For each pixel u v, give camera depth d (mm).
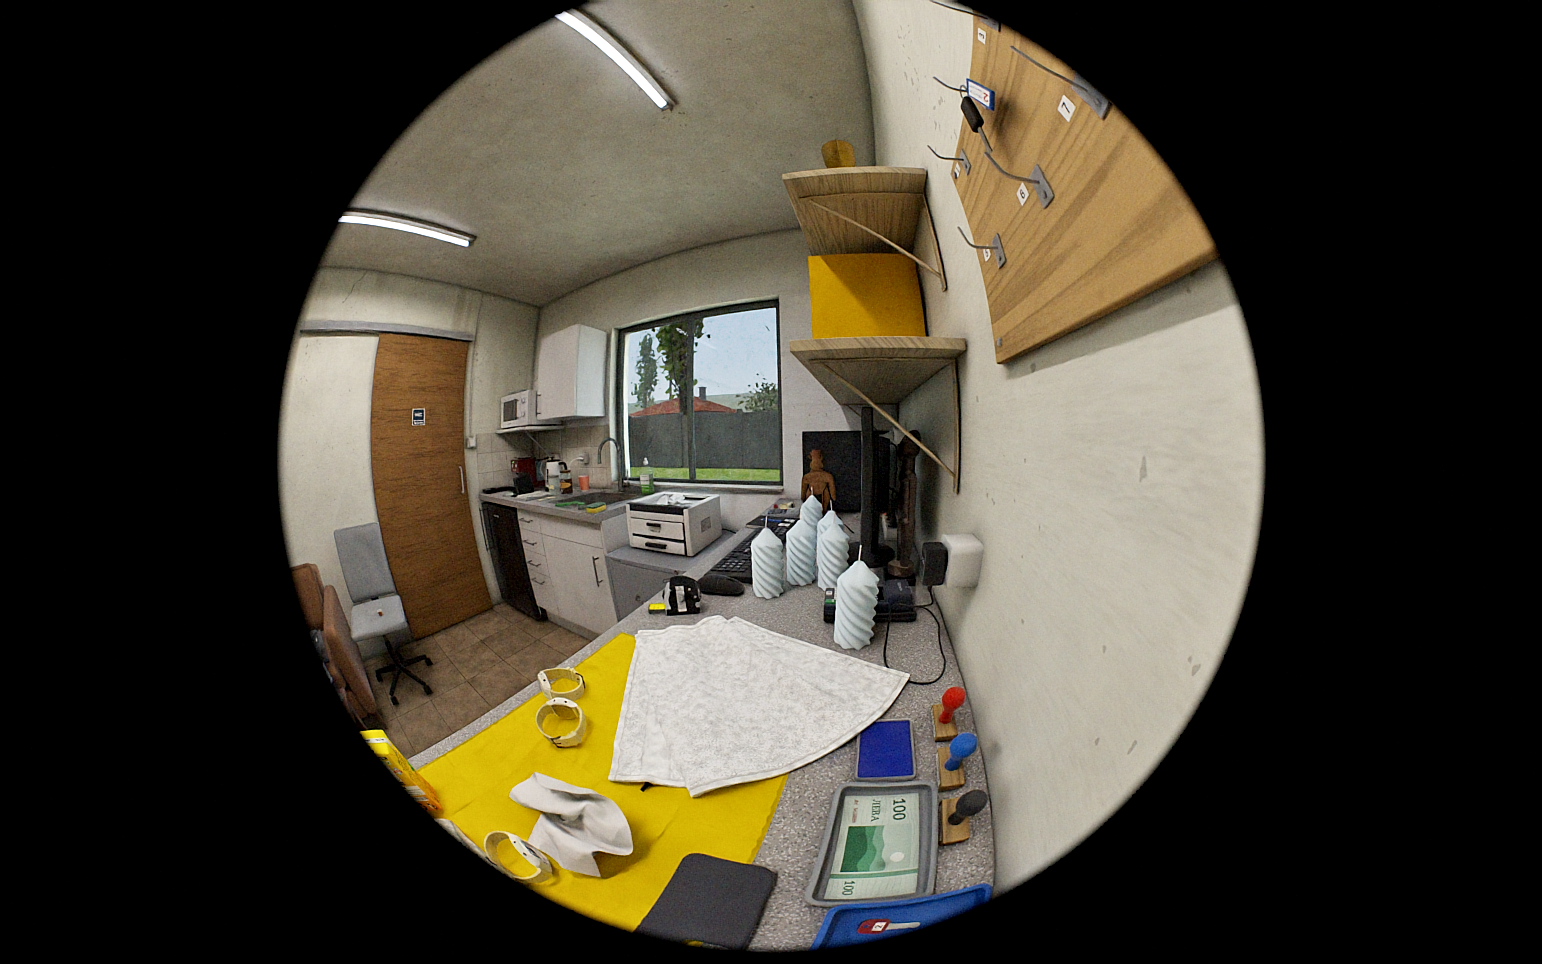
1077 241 111
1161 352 71
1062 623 167
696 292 1852
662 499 1656
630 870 78
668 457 12437
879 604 564
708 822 166
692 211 1412
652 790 199
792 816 178
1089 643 122
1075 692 114
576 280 1971
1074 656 135
